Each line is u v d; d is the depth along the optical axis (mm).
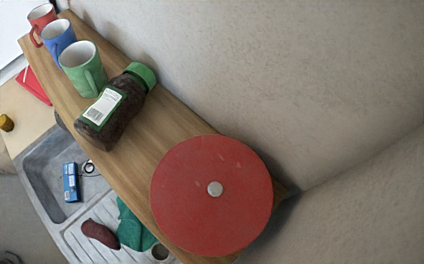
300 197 299
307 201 261
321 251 140
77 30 566
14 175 1647
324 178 251
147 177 349
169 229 242
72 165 978
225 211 254
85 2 493
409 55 101
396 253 65
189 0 240
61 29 468
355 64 142
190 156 296
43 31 429
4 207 1465
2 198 1508
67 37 428
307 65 180
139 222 730
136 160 365
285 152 286
